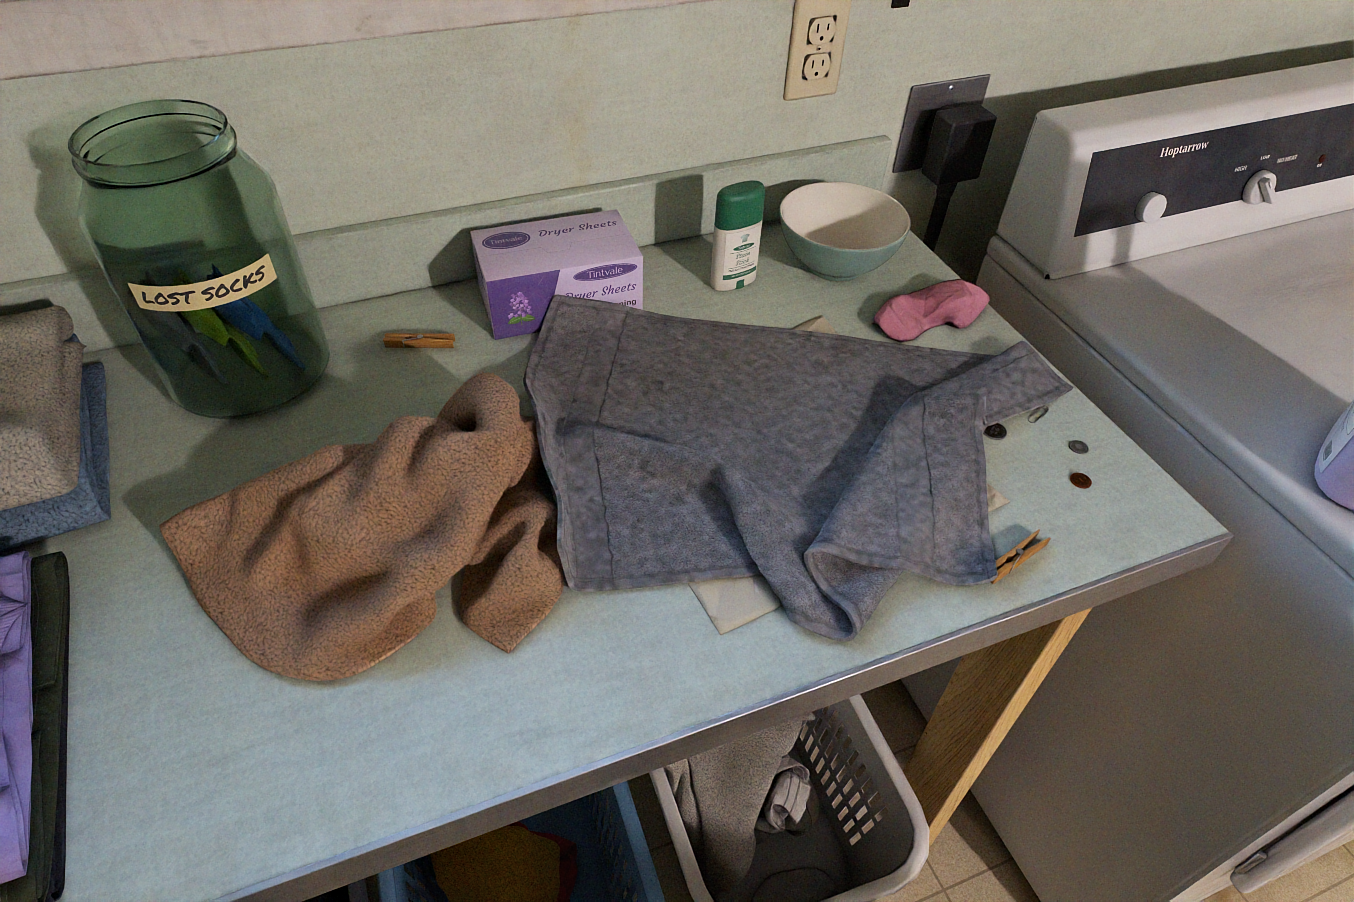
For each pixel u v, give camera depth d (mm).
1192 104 991
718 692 633
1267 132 1023
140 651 643
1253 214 1090
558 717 616
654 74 916
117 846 547
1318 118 1043
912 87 1047
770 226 1083
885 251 938
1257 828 922
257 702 617
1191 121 976
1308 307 993
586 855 1415
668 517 741
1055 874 1300
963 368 894
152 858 542
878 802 1296
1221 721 931
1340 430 774
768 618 679
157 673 631
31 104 728
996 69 1079
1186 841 1025
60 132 750
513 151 916
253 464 777
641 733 609
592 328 921
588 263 883
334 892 1317
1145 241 1043
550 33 847
